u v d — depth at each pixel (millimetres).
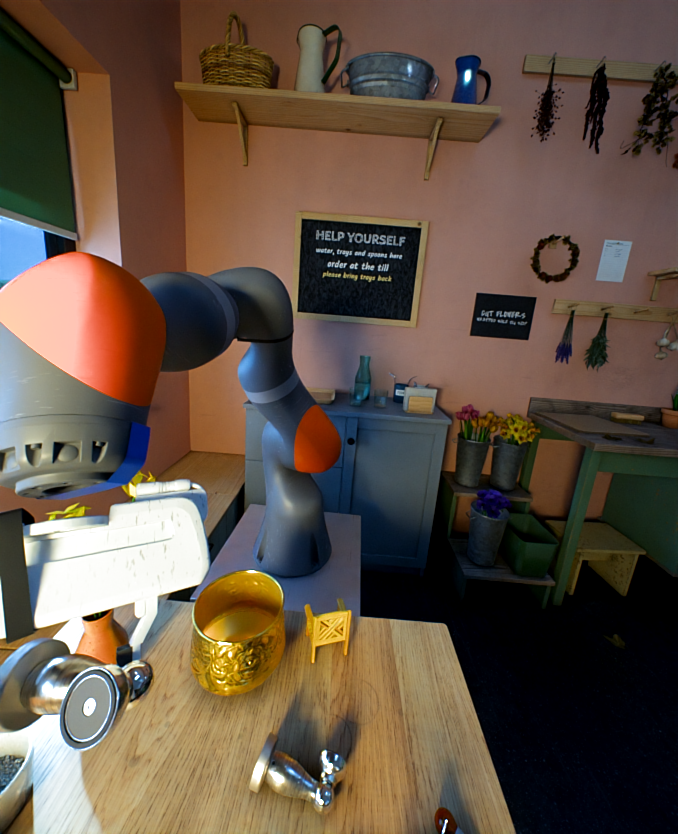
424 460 1606
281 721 461
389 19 1574
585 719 1153
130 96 1293
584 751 1062
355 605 823
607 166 1687
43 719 442
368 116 1536
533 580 1566
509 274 1809
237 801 381
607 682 1287
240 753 423
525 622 1531
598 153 1588
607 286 1811
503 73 1611
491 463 1918
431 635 610
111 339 268
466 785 410
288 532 900
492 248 1783
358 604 827
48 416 232
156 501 275
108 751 415
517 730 1104
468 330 1879
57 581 224
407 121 1550
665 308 1810
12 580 209
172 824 360
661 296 1816
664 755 1068
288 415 781
